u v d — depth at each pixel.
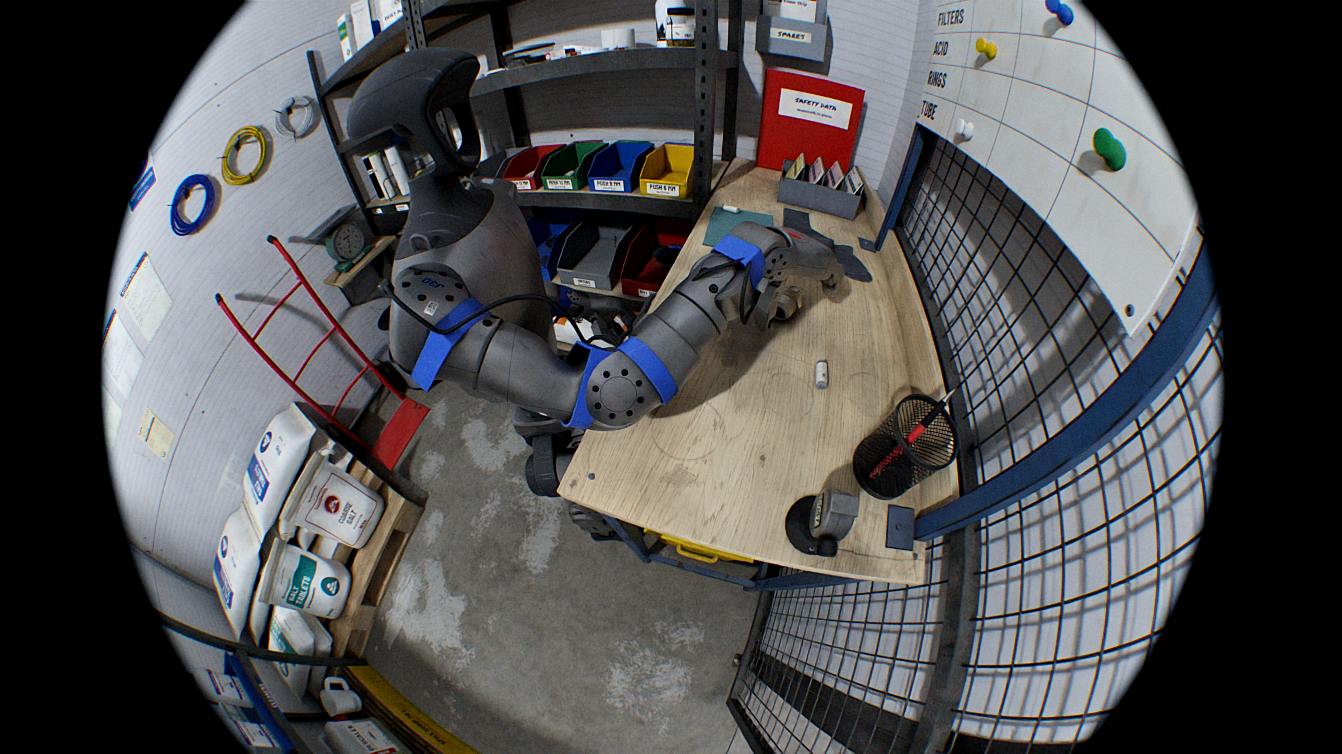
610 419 0.277
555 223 1.361
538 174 0.849
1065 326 0.174
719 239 0.613
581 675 0.819
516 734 0.643
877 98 0.633
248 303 0.647
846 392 0.398
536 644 0.878
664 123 0.937
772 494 0.326
